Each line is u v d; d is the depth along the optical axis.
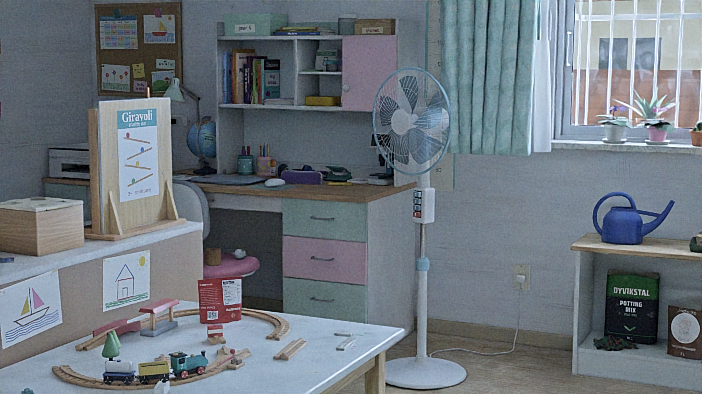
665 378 3.970
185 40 5.138
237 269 4.337
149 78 5.249
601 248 3.977
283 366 2.365
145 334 2.616
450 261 4.661
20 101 4.951
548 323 4.495
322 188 4.406
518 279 4.491
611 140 4.194
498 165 4.499
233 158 4.956
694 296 4.160
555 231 4.425
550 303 4.478
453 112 4.118
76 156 4.984
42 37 5.064
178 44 5.138
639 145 4.139
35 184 5.083
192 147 4.898
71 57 5.270
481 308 4.624
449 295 4.685
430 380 3.951
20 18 4.917
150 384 2.206
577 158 4.341
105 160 2.803
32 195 5.069
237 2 4.975
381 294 4.357
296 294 4.349
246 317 2.812
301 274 4.325
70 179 5.027
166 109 3.053
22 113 4.969
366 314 4.225
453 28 4.083
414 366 4.055
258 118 4.980
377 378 2.663
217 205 4.480
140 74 5.270
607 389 3.937
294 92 4.613
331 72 4.535
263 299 5.124
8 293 2.375
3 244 2.634
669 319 4.015
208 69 5.100
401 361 4.180
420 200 3.956
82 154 4.966
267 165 4.873
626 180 4.263
